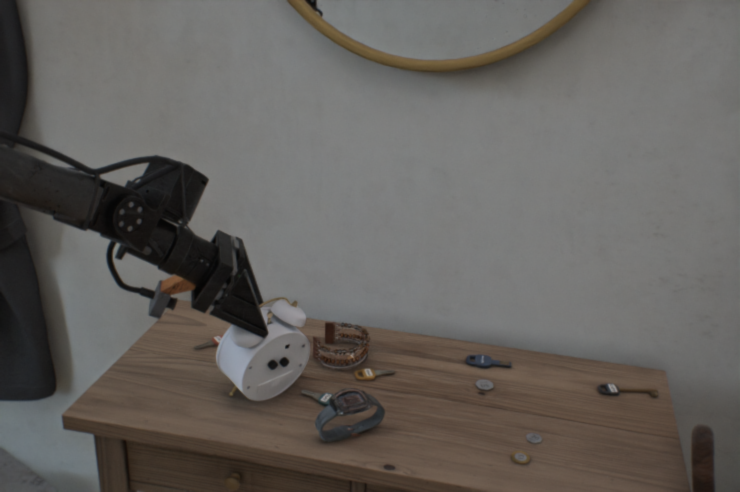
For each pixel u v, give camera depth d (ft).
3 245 4.437
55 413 5.139
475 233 3.988
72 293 4.728
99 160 4.327
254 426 3.408
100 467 3.637
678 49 3.445
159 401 3.556
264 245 4.298
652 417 3.572
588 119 3.643
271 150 4.068
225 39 3.892
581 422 3.520
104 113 4.207
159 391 3.626
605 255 3.878
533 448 3.336
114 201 2.859
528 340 4.155
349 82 3.832
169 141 4.183
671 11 3.394
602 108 3.610
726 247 3.730
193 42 3.937
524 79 3.638
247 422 3.432
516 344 4.181
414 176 3.944
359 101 3.858
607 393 3.709
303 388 3.680
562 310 4.044
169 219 3.170
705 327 3.906
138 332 4.731
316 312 4.390
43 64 4.176
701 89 3.487
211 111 4.060
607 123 3.631
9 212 4.369
